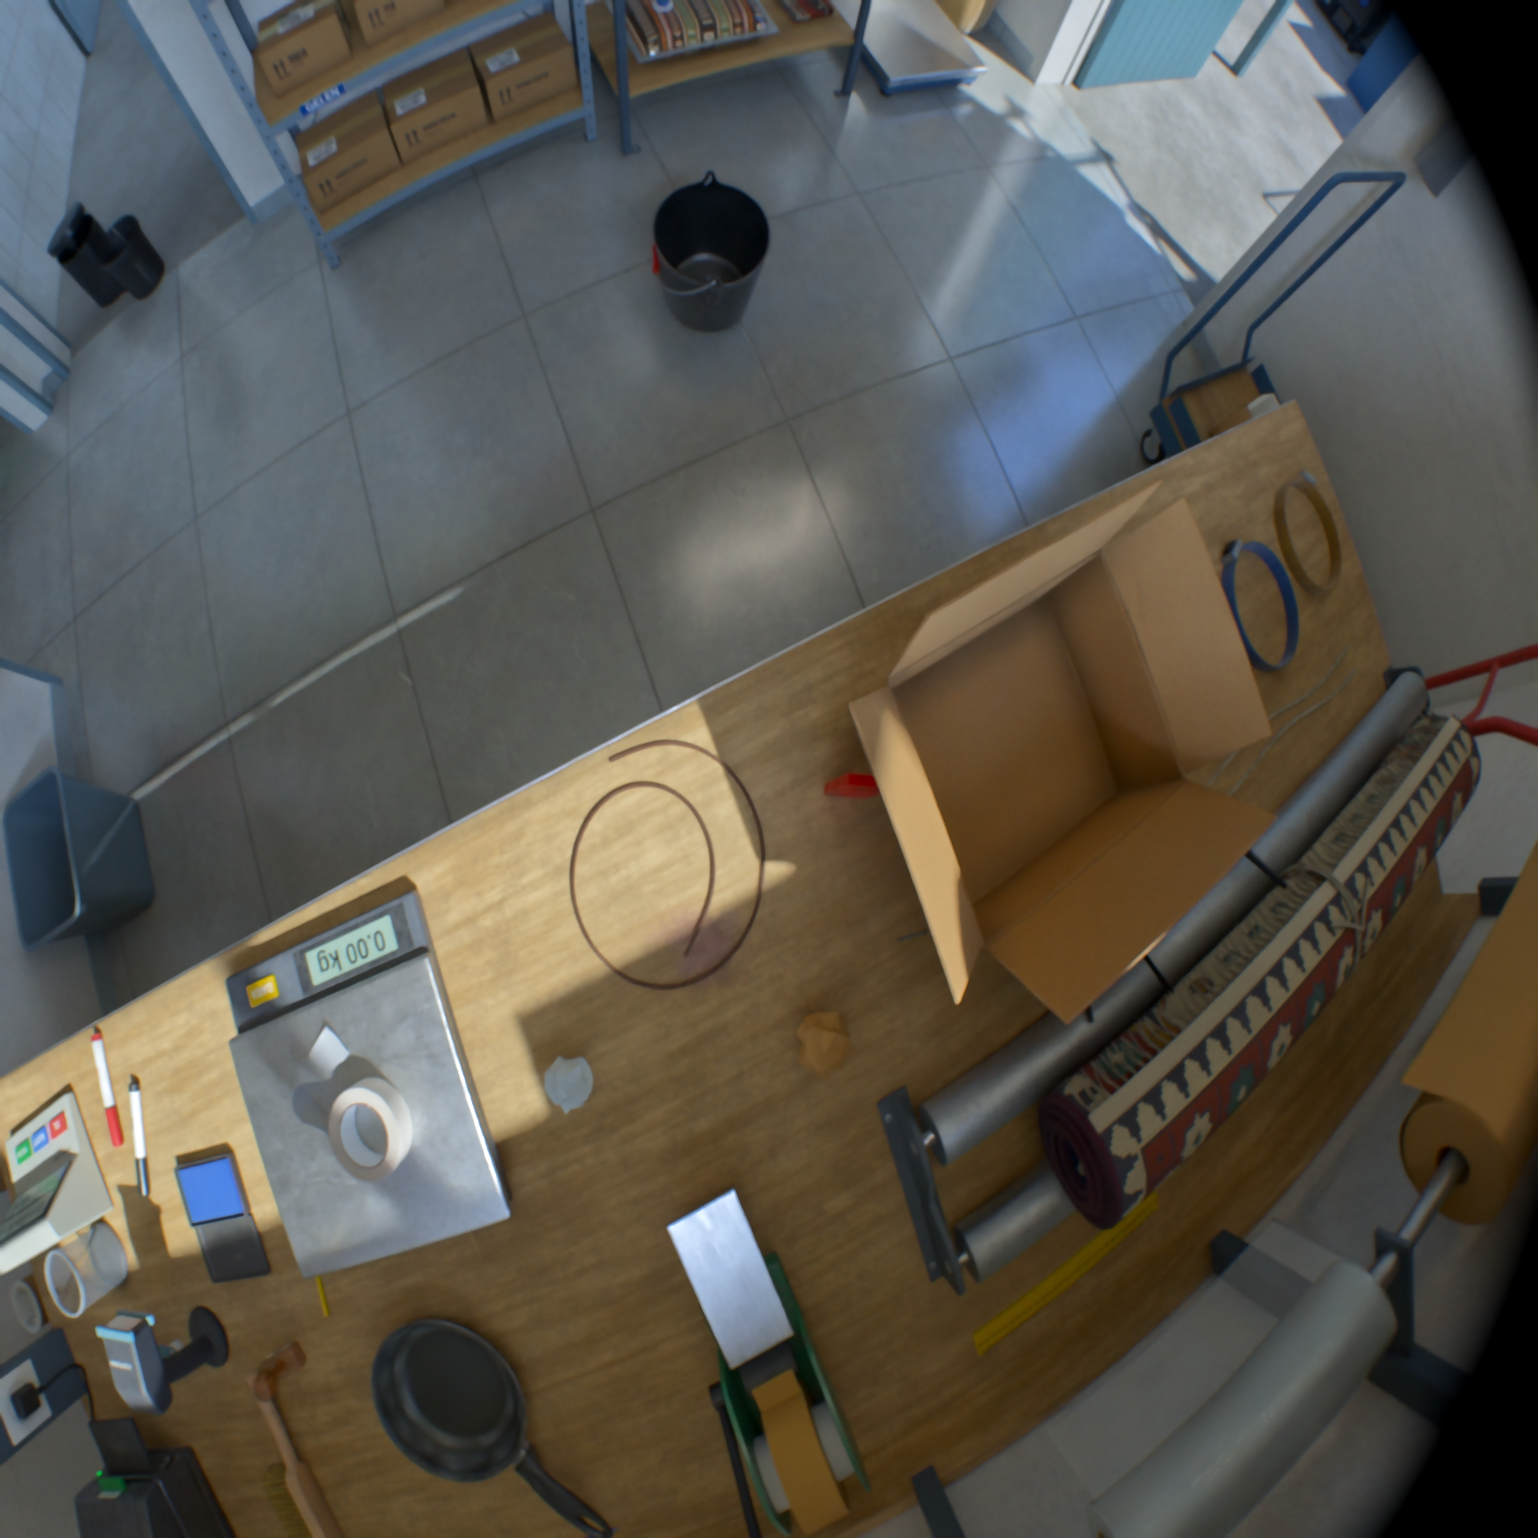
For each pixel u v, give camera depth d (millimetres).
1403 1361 274
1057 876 597
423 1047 644
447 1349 647
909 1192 664
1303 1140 589
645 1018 694
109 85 1989
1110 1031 605
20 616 1670
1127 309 1739
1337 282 1113
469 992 698
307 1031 645
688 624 1625
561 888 710
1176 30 1623
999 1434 552
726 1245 598
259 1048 643
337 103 1610
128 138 1921
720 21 1523
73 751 1614
